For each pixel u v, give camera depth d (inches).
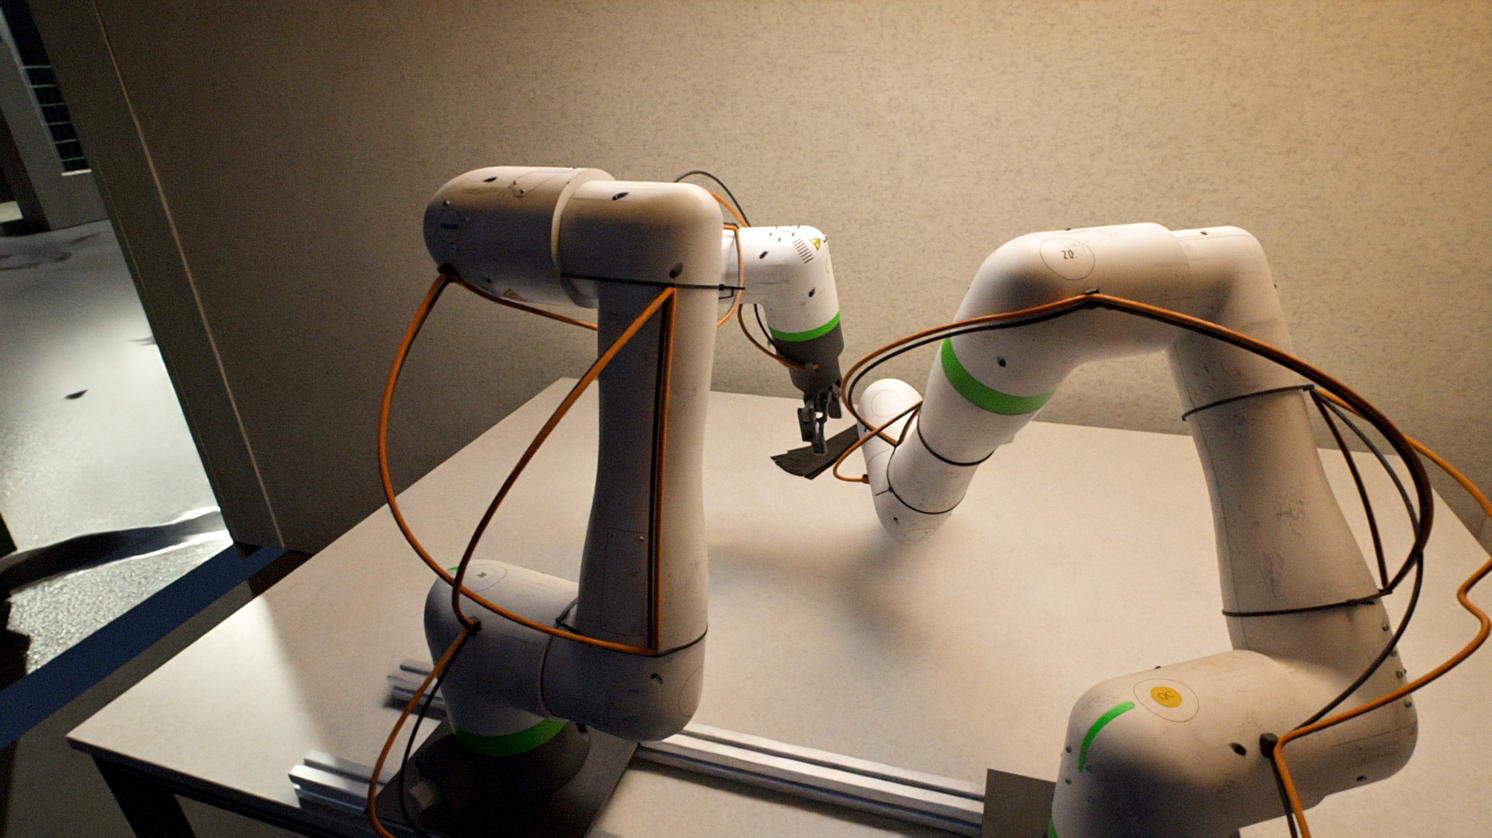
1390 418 66.18
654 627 28.11
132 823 44.97
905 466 39.71
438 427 98.28
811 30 66.65
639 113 74.02
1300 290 64.13
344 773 37.29
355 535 58.53
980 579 51.15
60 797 79.37
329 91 82.65
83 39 88.68
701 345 27.48
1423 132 57.40
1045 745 39.05
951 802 34.49
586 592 29.12
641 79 72.61
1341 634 26.45
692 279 26.58
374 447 103.11
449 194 28.76
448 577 25.41
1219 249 29.12
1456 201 58.56
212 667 46.21
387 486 25.35
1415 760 37.32
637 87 73.03
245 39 82.95
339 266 92.14
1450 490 67.17
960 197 68.88
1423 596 47.87
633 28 70.85
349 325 95.52
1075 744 26.42
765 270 42.46
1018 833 32.74
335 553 56.49
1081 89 62.68
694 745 37.87
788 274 42.12
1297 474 27.91
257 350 101.95
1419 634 44.94
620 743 37.82
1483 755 37.42
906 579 51.46
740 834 35.30
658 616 27.94
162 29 85.44
